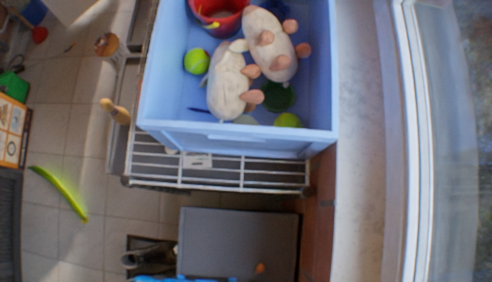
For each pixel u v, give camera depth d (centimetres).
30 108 172.7
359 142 63.3
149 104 57.5
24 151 168.4
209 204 166.0
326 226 66.5
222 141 67.9
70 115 175.8
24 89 172.5
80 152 171.4
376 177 61.9
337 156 62.9
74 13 178.1
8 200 153.1
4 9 176.4
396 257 49.0
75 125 174.5
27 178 168.1
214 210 95.5
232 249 94.1
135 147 97.1
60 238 161.4
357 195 61.2
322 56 65.3
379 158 62.6
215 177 95.3
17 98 166.7
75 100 177.6
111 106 82.8
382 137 63.4
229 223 95.6
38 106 177.1
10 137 153.3
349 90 65.4
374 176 61.9
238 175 95.4
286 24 68.4
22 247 159.5
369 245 59.2
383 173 62.0
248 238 94.7
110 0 191.4
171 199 166.5
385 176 61.9
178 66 76.8
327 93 59.3
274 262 93.3
